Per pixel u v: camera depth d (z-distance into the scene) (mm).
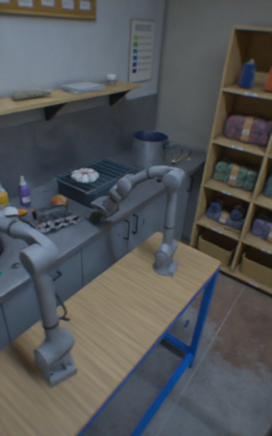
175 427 1634
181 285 1331
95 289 1280
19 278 1241
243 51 2048
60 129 1878
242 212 2423
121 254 1910
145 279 1348
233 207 2641
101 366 1000
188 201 2866
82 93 1706
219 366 1941
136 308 1209
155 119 2742
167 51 2422
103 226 1587
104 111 2146
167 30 2355
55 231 1524
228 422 1671
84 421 862
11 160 1673
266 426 1667
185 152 2581
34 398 904
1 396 903
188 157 2488
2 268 1283
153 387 1804
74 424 854
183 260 1472
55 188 1902
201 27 2205
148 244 1560
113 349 1054
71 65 1779
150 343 1082
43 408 883
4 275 1250
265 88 1947
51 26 1586
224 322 2232
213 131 2139
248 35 2019
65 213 1594
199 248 2701
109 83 1948
